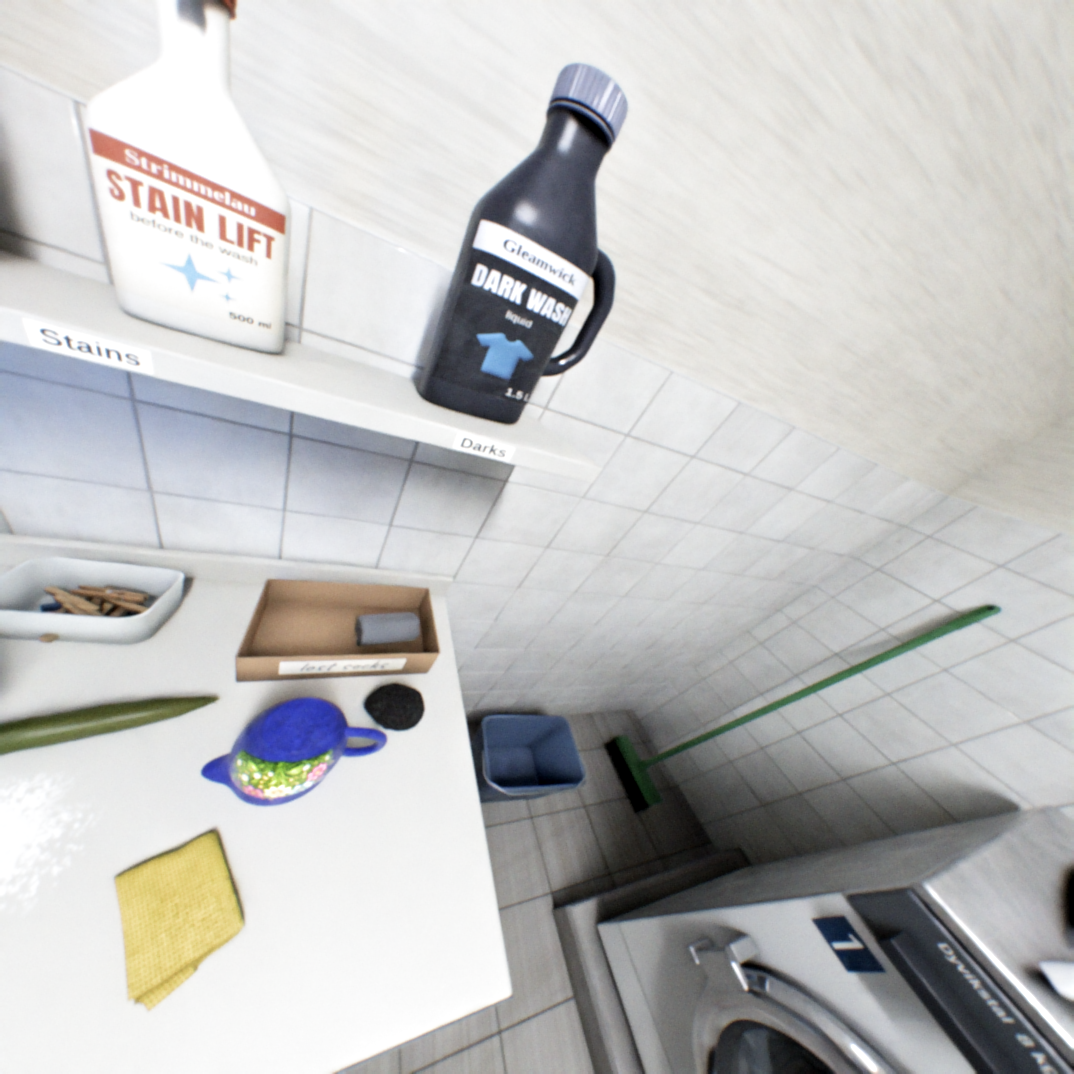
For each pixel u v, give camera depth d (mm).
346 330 409
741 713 1286
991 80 379
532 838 1113
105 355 208
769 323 515
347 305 393
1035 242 514
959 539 915
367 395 286
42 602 459
